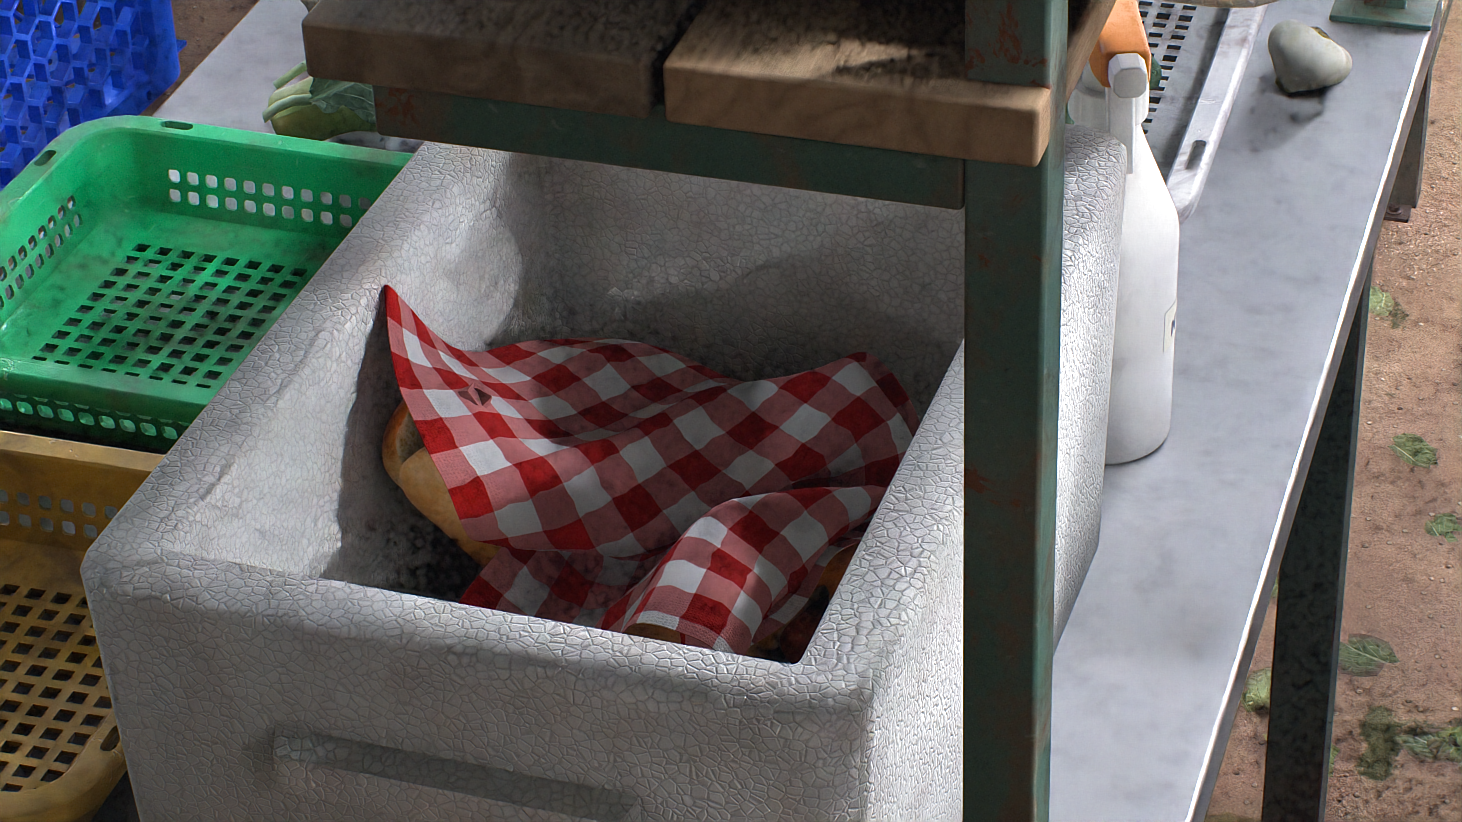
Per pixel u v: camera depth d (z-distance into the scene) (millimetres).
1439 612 2742
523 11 973
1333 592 2143
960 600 1210
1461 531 2835
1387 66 1879
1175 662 1434
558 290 1514
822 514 1300
